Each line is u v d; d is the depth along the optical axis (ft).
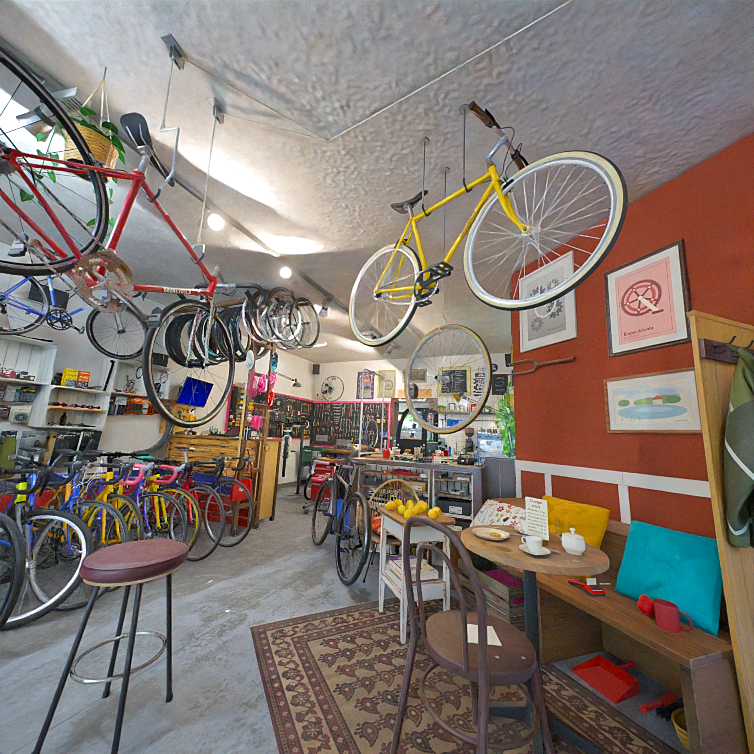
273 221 9.538
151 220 9.799
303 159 7.354
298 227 9.747
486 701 3.396
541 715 3.903
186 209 9.219
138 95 6.200
